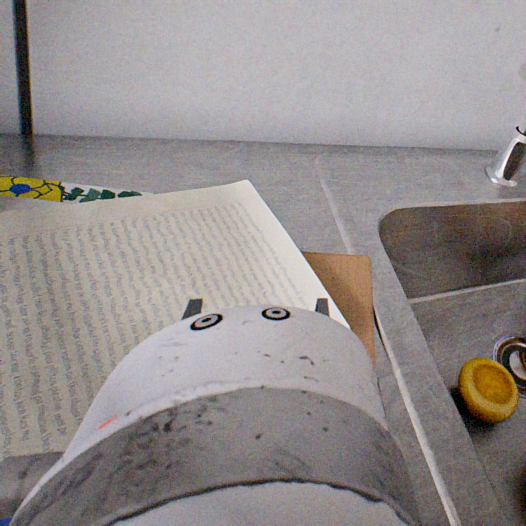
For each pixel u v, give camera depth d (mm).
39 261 315
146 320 311
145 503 66
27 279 302
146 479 70
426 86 598
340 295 390
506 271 730
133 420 83
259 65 476
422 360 373
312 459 78
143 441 77
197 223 396
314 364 118
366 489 79
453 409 349
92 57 401
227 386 88
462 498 299
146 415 83
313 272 383
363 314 383
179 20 416
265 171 490
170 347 117
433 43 563
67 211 356
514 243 696
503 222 651
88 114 426
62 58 391
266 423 81
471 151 707
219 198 433
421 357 375
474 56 607
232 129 504
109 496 68
